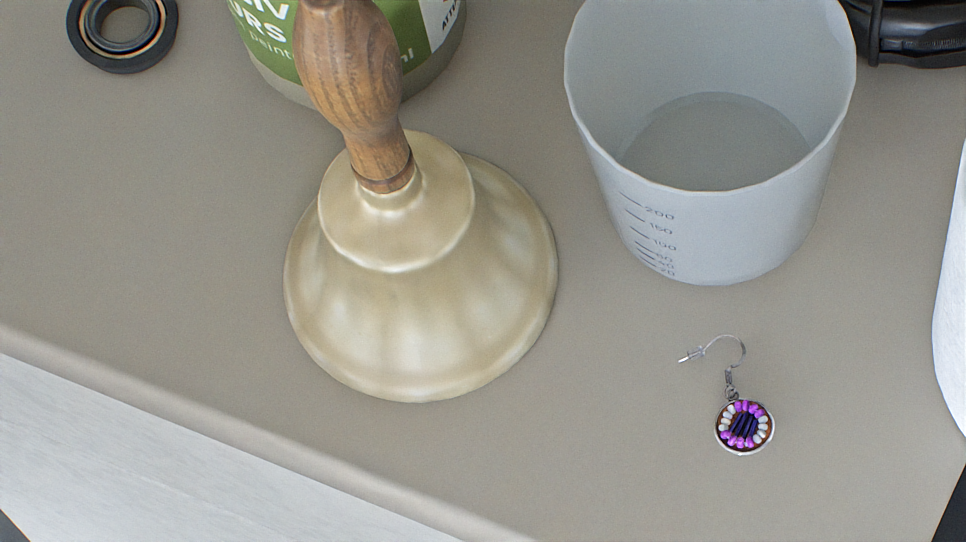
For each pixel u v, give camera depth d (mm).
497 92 735
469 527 698
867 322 705
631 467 693
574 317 710
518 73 737
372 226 658
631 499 690
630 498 690
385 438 700
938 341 681
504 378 704
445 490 694
